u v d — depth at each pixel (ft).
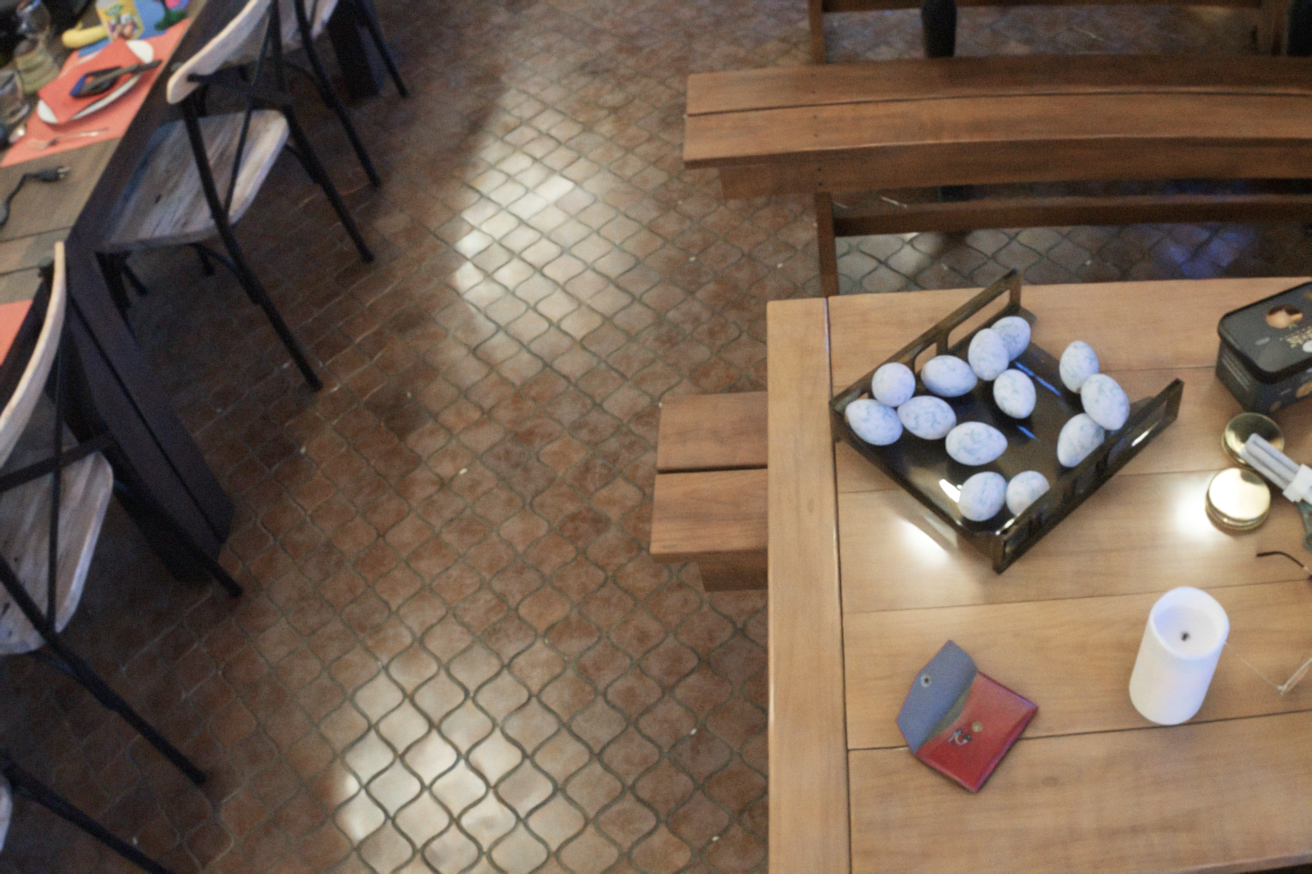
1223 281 5.034
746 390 8.241
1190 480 4.447
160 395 7.152
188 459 7.489
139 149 6.999
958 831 3.761
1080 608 4.184
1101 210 8.166
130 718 6.298
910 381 4.515
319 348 8.966
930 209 8.244
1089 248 8.737
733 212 9.332
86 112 6.760
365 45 10.599
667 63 10.670
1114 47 10.264
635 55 10.820
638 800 6.599
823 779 3.920
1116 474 4.499
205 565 7.370
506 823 6.579
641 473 7.920
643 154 9.886
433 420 8.389
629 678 7.050
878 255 8.883
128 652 7.493
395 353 8.826
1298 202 8.009
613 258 9.157
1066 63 7.684
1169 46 10.232
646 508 7.752
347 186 10.149
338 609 7.535
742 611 7.239
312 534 7.913
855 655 4.176
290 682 7.247
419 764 6.841
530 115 10.419
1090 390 4.360
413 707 7.070
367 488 8.095
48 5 7.523
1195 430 4.580
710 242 9.146
